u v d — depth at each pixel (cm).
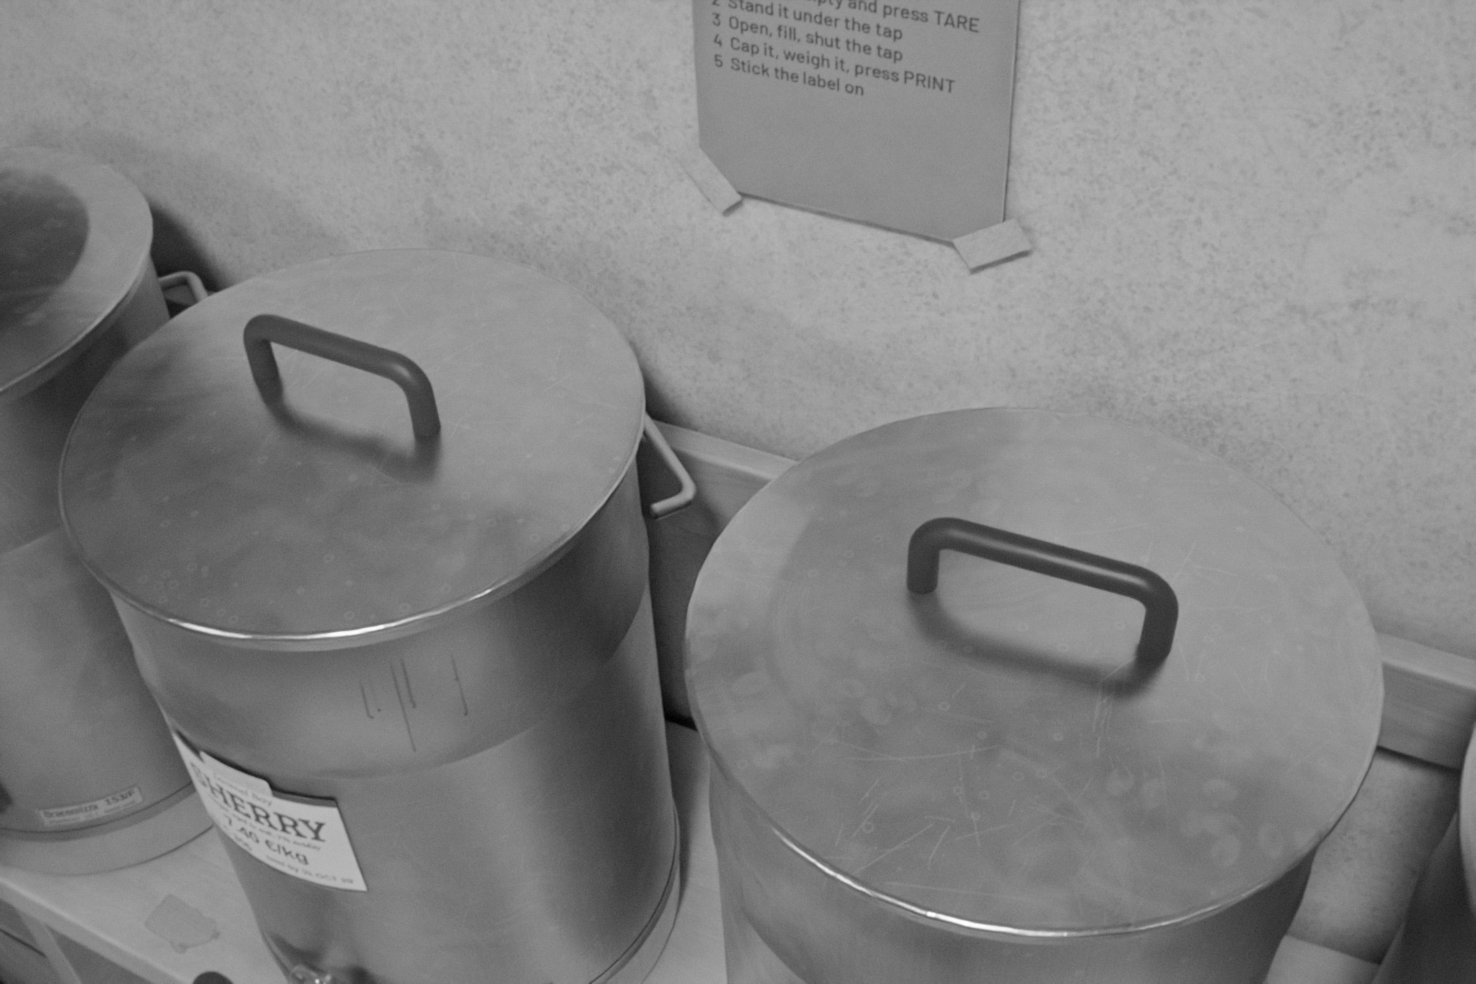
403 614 62.7
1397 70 58.7
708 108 73.9
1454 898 54.6
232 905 96.6
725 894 67.0
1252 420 72.1
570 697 71.8
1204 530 63.3
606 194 81.1
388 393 71.1
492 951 80.0
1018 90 66.9
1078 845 52.9
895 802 54.6
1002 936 51.5
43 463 79.1
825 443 85.5
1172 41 62.3
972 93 67.2
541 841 76.3
